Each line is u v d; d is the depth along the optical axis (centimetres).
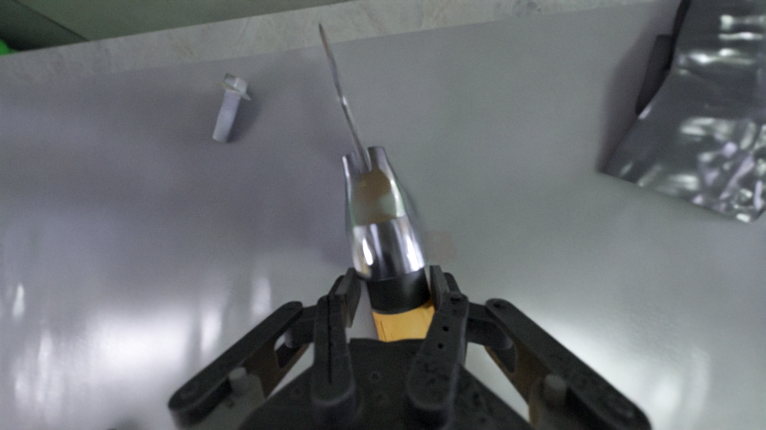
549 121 16.6
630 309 16.2
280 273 19.9
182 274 21.3
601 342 16.5
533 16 16.6
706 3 13.8
